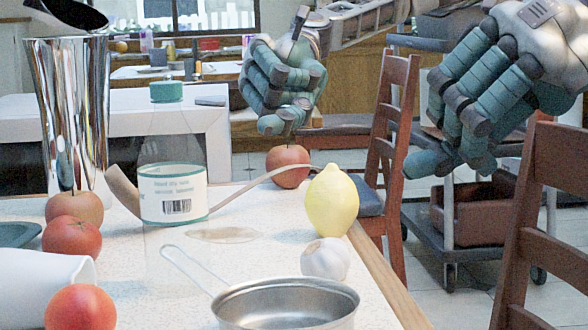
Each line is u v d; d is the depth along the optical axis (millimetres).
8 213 1165
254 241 972
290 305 735
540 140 1102
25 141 1379
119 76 3576
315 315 727
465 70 937
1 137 1375
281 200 1171
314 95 1359
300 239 972
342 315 707
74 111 1099
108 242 995
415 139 3048
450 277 2862
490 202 2865
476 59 932
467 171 4929
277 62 1324
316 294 726
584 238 3485
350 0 1666
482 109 892
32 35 6103
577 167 1028
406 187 4578
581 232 3574
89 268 746
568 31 884
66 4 1088
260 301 729
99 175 1134
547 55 864
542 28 875
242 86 1404
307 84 1332
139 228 1053
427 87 3323
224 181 1416
